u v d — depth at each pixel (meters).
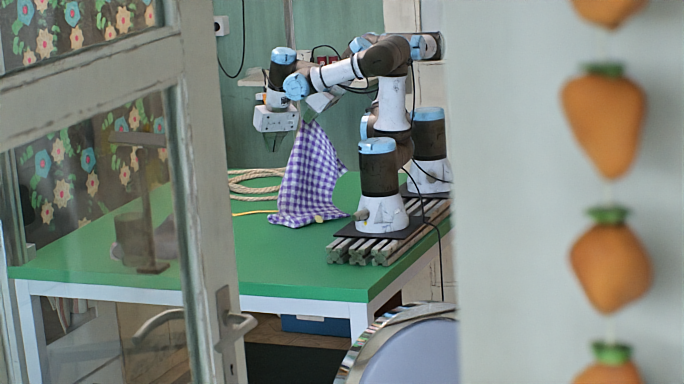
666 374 0.841
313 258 3.387
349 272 3.262
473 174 0.862
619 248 0.767
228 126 5.391
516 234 0.860
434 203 3.636
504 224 0.862
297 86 3.403
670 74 0.795
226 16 5.266
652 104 0.804
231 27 5.278
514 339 0.878
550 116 0.832
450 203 3.677
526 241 0.858
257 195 4.006
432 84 4.736
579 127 0.764
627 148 0.755
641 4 0.746
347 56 3.571
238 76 5.318
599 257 0.770
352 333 3.187
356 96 5.129
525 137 0.842
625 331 0.845
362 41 3.573
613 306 0.778
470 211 0.869
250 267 3.352
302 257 3.401
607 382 0.799
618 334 0.848
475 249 0.874
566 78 0.822
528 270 0.863
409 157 3.515
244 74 5.305
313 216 3.660
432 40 3.764
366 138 3.753
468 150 0.860
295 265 3.343
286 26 4.108
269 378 4.161
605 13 0.733
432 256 3.554
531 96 0.834
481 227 0.869
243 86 5.319
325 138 3.684
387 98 3.457
